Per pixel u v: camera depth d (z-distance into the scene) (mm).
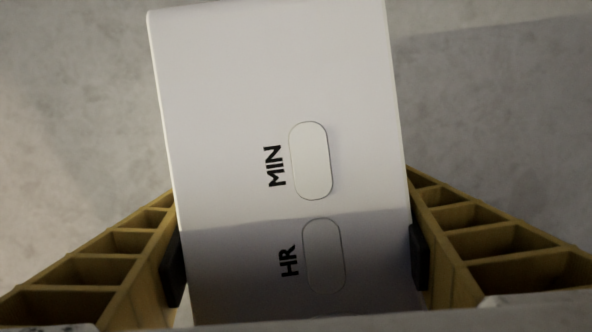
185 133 81
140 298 70
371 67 81
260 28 80
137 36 139
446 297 69
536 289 67
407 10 141
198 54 80
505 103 143
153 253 77
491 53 142
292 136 81
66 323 70
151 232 83
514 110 143
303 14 80
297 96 81
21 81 139
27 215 141
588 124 144
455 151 144
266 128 81
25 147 140
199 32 80
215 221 82
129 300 66
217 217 82
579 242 147
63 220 141
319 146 82
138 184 141
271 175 82
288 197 82
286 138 82
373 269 84
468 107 143
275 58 81
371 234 83
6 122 139
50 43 138
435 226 75
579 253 64
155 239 80
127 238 85
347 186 82
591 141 145
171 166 81
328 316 84
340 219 83
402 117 143
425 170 144
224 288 83
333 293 84
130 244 85
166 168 141
